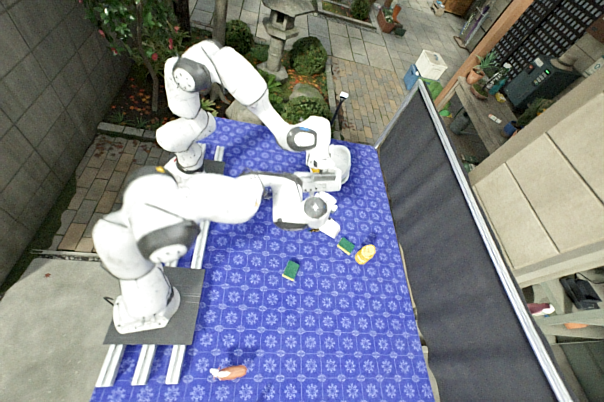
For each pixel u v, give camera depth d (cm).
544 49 430.7
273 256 134.7
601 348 215.3
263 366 108.3
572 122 87.0
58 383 148.9
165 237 52.1
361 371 116.2
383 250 152.7
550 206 89.1
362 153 193.1
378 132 340.8
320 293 130.4
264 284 126.1
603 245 80.7
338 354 117.6
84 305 169.4
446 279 120.5
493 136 258.2
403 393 115.7
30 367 150.0
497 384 95.0
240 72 83.7
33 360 151.6
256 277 127.0
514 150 102.6
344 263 142.3
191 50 84.9
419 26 577.2
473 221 111.8
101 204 206.0
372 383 114.7
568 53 392.1
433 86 408.4
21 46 158.2
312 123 97.7
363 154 192.8
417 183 151.0
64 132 198.6
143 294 73.3
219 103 294.1
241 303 119.1
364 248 138.0
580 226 81.4
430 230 135.2
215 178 59.9
